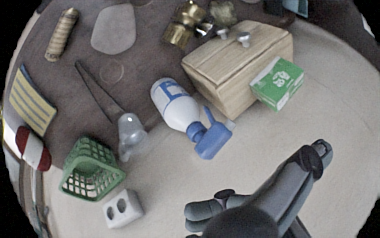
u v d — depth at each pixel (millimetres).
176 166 347
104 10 177
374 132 152
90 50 222
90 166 374
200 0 268
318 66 322
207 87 300
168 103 284
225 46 303
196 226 88
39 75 165
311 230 157
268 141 292
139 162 397
